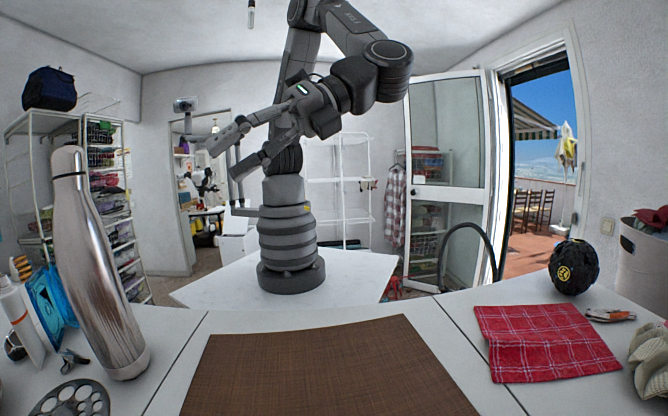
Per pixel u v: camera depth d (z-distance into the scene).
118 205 1.375
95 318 0.164
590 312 0.217
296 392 0.219
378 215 2.700
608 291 0.254
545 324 0.248
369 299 0.534
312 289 0.594
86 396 0.138
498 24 1.038
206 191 3.972
